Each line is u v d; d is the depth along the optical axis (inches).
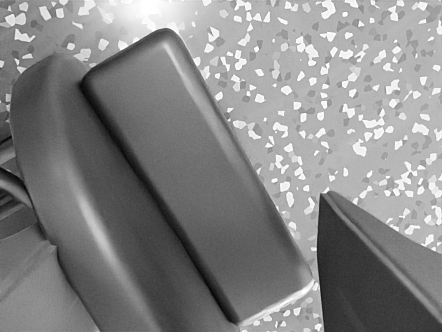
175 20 4.98
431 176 5.81
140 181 3.67
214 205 3.74
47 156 2.80
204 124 3.57
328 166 5.58
